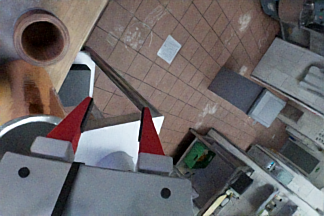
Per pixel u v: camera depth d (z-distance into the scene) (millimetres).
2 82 268
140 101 798
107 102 1640
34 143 115
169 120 2352
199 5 1658
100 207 96
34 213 86
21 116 207
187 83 2166
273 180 2487
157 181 114
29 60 266
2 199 85
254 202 2563
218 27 1966
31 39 320
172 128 2493
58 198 88
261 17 2343
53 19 257
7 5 279
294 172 5149
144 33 1491
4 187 89
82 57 1151
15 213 83
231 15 1982
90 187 102
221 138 3078
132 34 1434
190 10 1631
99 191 102
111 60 1448
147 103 800
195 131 2719
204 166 3032
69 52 390
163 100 2076
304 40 2608
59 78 407
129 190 106
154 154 132
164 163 128
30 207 87
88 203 96
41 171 100
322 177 7084
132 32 1425
